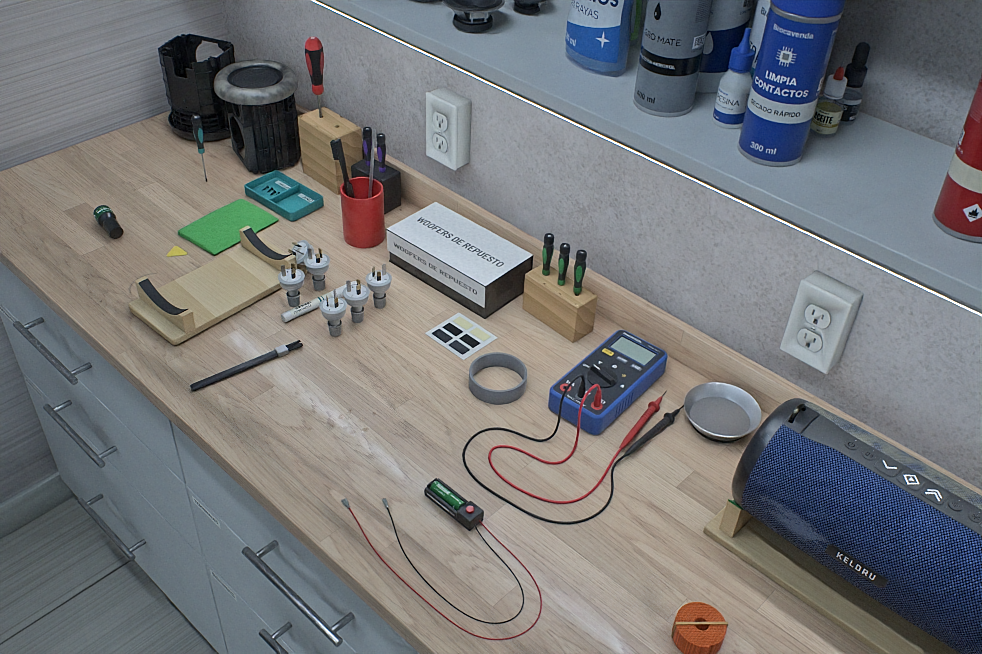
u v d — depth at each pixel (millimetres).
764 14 990
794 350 1260
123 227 1623
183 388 1337
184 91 1790
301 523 1168
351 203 1551
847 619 1082
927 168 982
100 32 1776
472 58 1139
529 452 1271
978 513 982
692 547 1164
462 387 1360
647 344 1391
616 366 1352
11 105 1719
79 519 2207
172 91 1800
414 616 1076
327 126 1680
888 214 913
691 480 1245
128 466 1706
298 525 1166
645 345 1389
